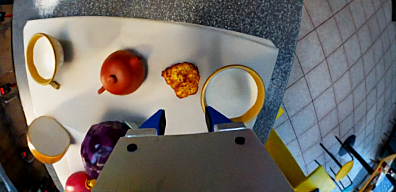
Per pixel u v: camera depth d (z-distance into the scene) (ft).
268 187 0.185
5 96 2.620
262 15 0.938
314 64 3.816
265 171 0.214
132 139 0.321
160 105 1.187
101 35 0.979
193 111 1.203
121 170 0.233
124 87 0.895
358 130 4.829
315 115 4.489
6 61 2.490
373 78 3.807
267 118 1.250
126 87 0.901
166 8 0.939
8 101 2.680
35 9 0.855
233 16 0.952
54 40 0.823
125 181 0.211
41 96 1.170
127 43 1.008
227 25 0.978
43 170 4.284
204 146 0.290
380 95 4.086
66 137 1.259
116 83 0.872
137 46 1.017
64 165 1.540
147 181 0.213
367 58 3.527
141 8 0.936
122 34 0.982
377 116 4.547
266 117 1.246
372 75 3.763
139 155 0.271
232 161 0.245
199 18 0.965
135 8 0.934
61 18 0.903
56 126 1.233
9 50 2.521
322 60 3.748
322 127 4.691
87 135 0.944
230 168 0.231
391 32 2.810
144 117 1.230
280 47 1.020
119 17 0.934
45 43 0.898
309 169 5.585
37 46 0.861
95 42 0.997
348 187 4.368
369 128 4.822
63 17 0.901
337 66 3.779
